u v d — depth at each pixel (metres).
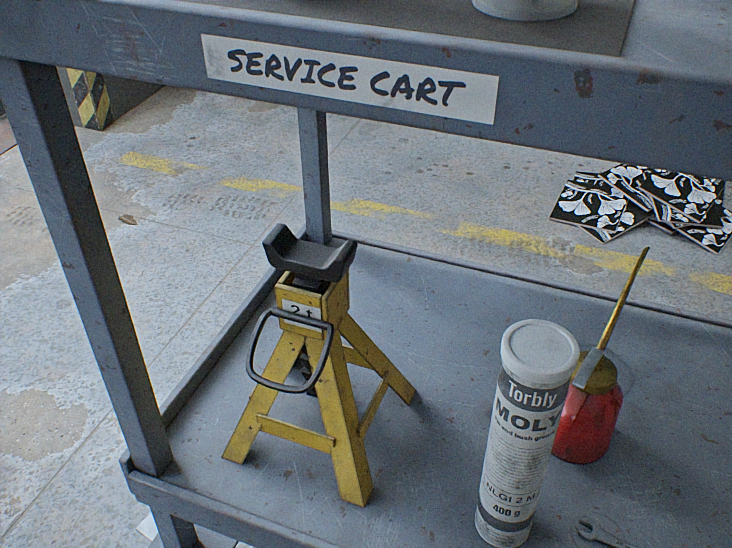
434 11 0.358
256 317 0.924
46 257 1.528
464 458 0.746
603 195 1.640
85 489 1.068
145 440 0.689
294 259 0.626
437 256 1.013
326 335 0.630
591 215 1.596
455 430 0.775
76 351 1.301
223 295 1.422
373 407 0.727
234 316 0.893
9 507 1.045
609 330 0.699
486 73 0.317
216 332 1.337
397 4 0.367
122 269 1.492
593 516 0.691
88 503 1.049
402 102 0.342
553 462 0.741
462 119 0.335
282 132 1.973
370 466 0.739
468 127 0.337
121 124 2.023
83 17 0.385
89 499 1.054
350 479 0.697
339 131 1.974
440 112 0.337
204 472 0.736
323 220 1.012
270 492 0.716
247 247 1.549
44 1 0.389
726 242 1.528
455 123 0.338
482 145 1.901
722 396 0.809
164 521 0.789
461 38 0.320
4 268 1.500
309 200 0.996
